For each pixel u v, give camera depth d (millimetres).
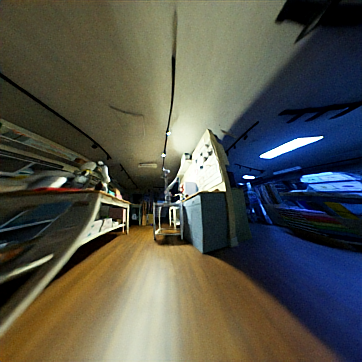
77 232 650
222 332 390
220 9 888
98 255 858
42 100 1427
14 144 1730
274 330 431
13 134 1745
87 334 445
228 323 405
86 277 667
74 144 2036
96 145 1905
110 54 994
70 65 1109
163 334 383
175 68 992
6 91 1459
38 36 1061
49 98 1385
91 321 468
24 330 561
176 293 456
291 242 1113
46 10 972
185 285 483
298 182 4444
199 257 753
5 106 1621
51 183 834
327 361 432
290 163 3465
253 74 1128
